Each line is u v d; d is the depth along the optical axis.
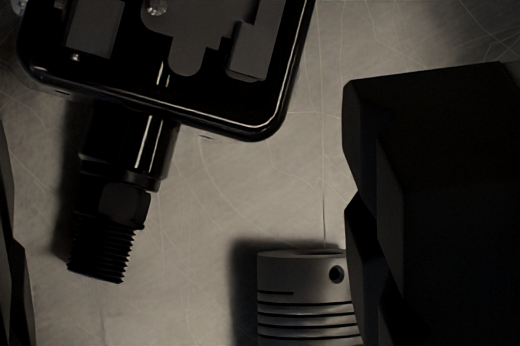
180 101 0.315
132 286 0.343
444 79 0.081
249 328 0.351
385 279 0.081
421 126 0.076
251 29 0.319
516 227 0.071
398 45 0.360
